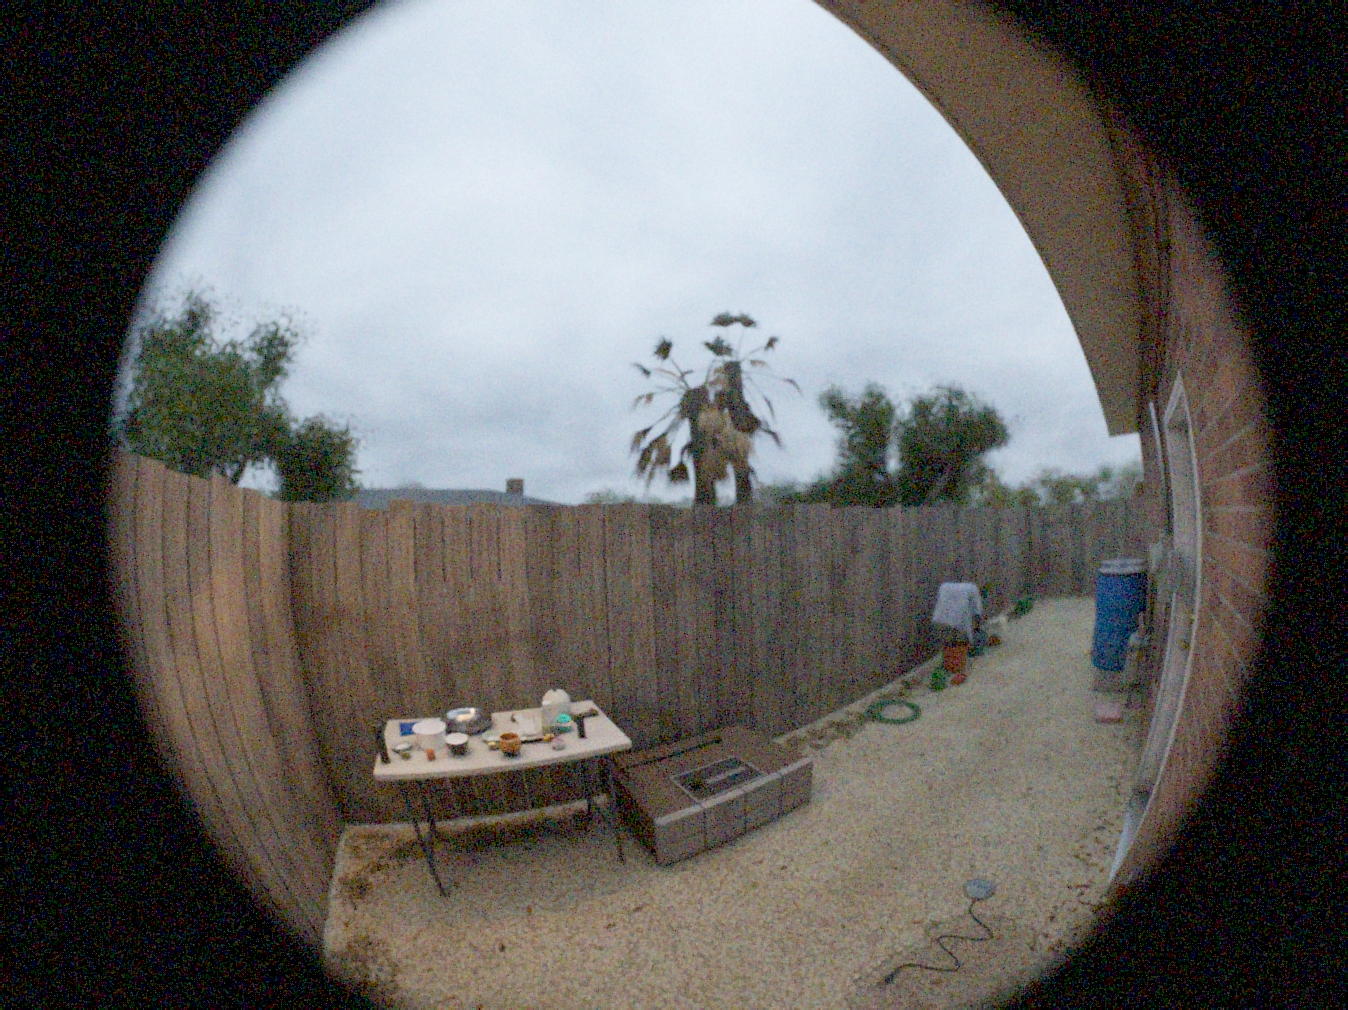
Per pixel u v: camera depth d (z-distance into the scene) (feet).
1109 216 2.228
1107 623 7.584
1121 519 16.226
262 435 19.608
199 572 2.047
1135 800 3.031
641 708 7.642
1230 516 1.252
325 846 3.112
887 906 3.520
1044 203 2.558
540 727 5.554
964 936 2.465
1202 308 1.104
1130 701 6.126
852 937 3.106
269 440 20.841
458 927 3.011
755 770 6.606
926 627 13.507
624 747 5.228
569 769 6.748
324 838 3.207
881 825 5.458
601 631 7.384
